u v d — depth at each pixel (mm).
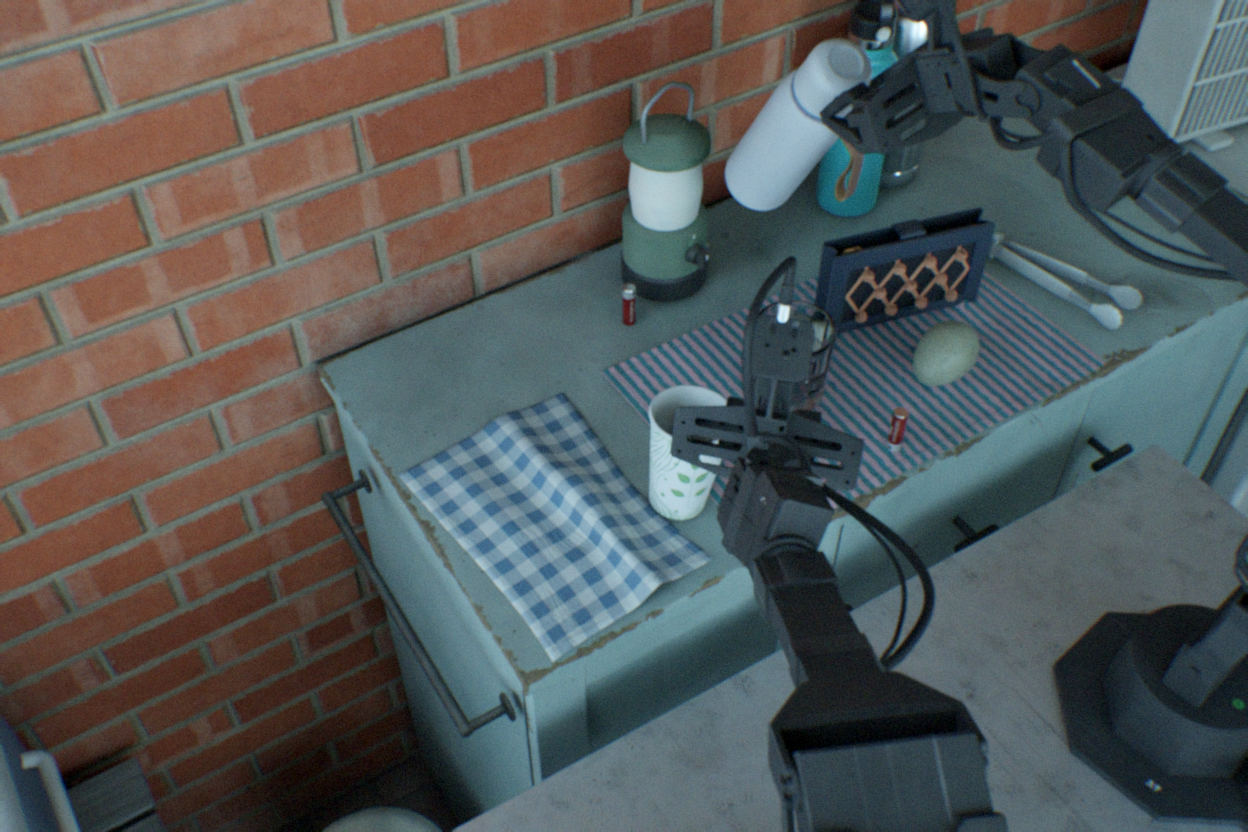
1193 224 824
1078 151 835
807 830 581
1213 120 1584
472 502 1169
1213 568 1206
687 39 1319
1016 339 1322
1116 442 1486
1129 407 1439
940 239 1276
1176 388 1483
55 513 1253
